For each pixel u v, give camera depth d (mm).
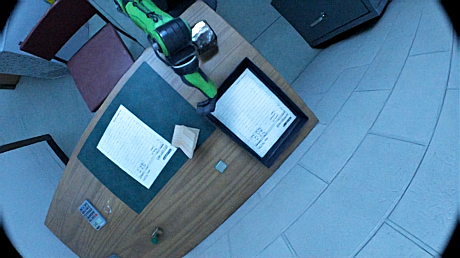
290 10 1196
